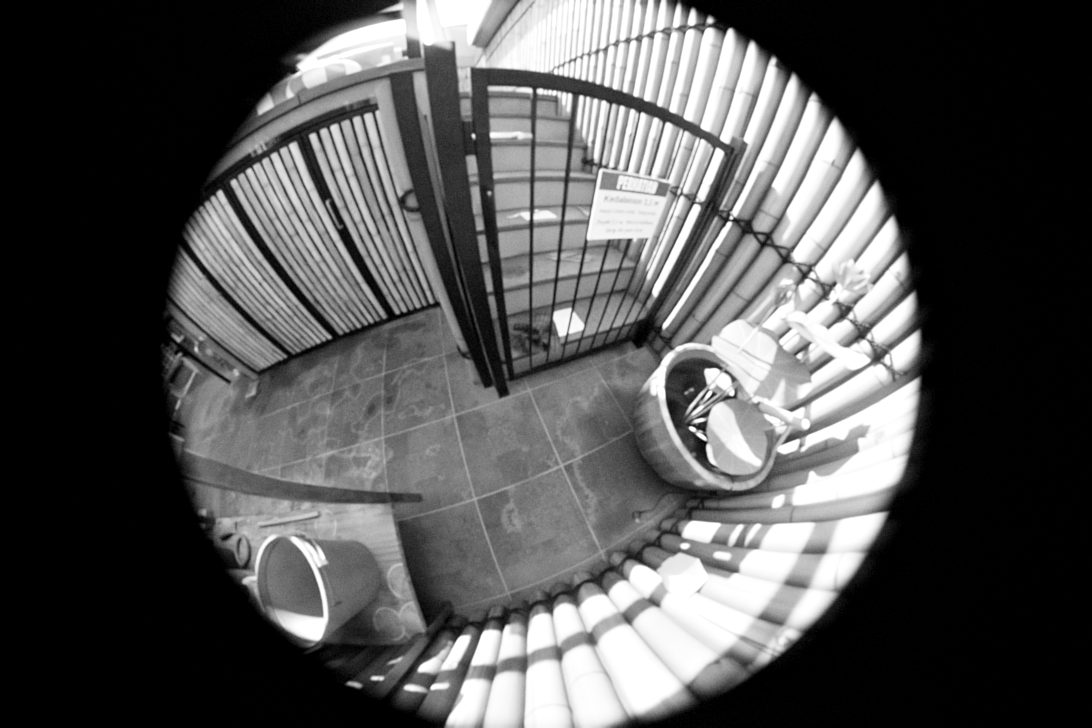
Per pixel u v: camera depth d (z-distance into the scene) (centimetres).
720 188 47.3
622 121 72.3
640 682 10.0
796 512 23.0
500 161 100.1
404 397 97.1
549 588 54.3
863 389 24.6
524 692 13.4
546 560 60.8
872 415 19.9
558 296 110.9
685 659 10.9
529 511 71.7
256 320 69.9
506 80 18.5
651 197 45.7
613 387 106.4
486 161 29.0
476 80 17.3
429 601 47.0
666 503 72.6
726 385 64.5
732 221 54.0
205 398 68.7
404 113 19.3
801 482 30.0
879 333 18.8
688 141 52.4
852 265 15.7
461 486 75.6
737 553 26.4
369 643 22.0
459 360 112.3
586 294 118.2
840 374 32.0
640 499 74.4
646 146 71.7
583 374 110.4
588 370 112.1
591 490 77.1
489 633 32.2
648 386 71.2
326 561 23.5
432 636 29.7
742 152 35.6
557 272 58.1
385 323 127.6
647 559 47.1
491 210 33.6
